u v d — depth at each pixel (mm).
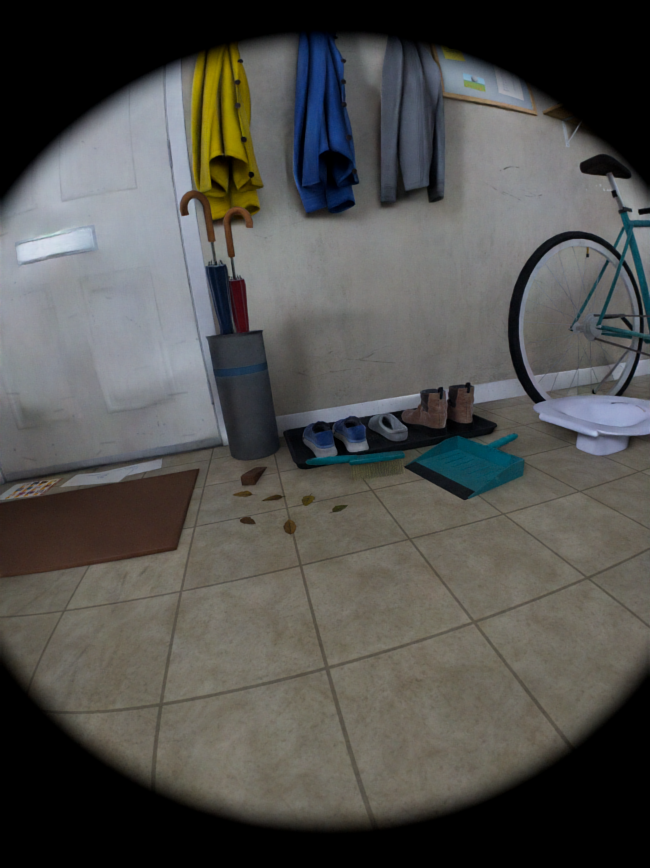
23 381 1151
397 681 428
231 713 403
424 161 1091
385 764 332
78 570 702
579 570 563
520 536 676
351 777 322
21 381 1149
